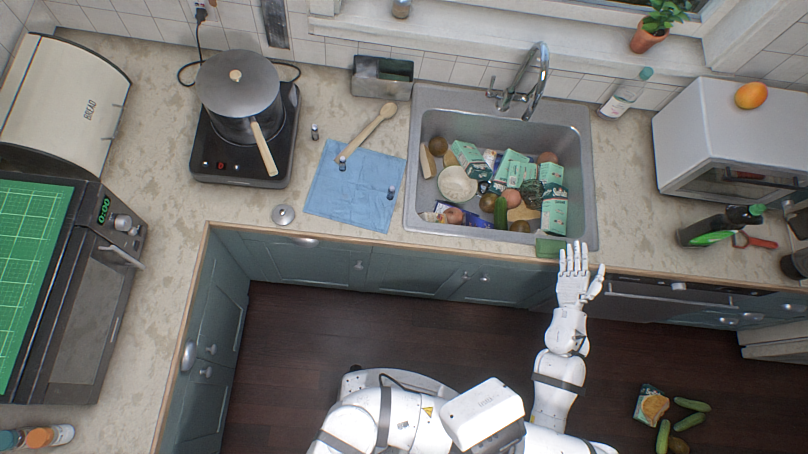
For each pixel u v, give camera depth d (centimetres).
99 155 136.3
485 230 145.4
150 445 116.4
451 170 167.7
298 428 204.4
